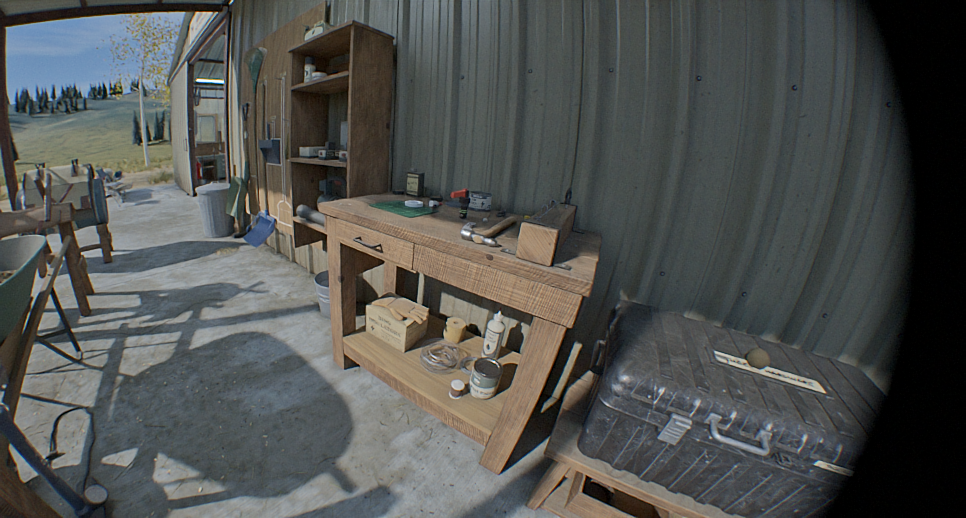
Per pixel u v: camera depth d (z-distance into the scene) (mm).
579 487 556
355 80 1228
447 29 1165
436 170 1368
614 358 529
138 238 2846
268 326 1621
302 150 1647
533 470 781
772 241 490
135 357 1169
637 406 432
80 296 1356
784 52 366
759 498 227
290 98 1587
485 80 1107
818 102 336
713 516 282
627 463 458
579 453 547
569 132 926
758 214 506
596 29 746
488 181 1190
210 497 637
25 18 1348
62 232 1288
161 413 904
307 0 1819
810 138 373
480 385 906
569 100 896
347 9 1563
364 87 1277
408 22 1290
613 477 460
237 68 2809
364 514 665
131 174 9599
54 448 583
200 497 628
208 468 735
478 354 1162
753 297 539
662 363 448
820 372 269
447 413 901
